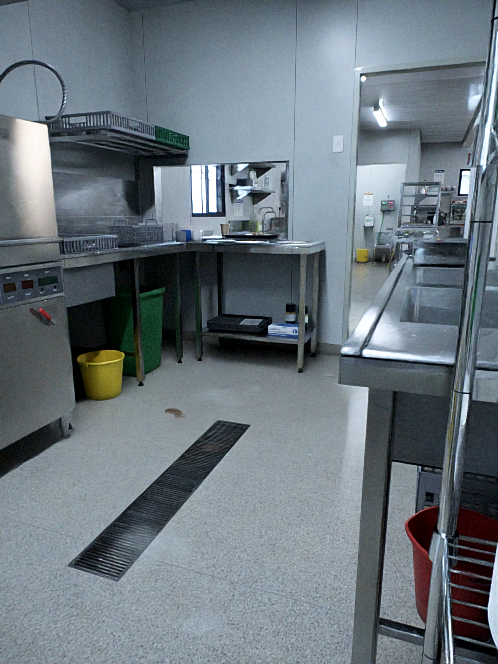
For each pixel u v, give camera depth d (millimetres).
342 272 3633
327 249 3633
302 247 3142
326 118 3419
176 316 3530
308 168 3543
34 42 2895
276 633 1275
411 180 8947
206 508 1821
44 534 1672
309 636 1266
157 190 4060
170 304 4229
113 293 2840
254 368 3492
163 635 1269
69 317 3387
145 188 4052
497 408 913
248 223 6535
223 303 4045
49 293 2149
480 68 5195
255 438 2394
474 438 941
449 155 10471
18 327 2004
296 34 3359
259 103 3558
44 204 2088
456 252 1969
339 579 1465
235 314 4029
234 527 1710
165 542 1632
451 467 586
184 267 4096
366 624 840
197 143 3799
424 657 665
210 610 1350
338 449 2281
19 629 1287
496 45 473
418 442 982
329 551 1587
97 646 1236
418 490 1720
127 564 1529
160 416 2657
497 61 475
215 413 2697
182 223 4833
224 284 4001
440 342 788
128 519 1766
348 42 3257
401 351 694
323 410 2738
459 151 10387
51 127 3081
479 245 518
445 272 1925
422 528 1393
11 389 1996
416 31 3103
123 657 1205
